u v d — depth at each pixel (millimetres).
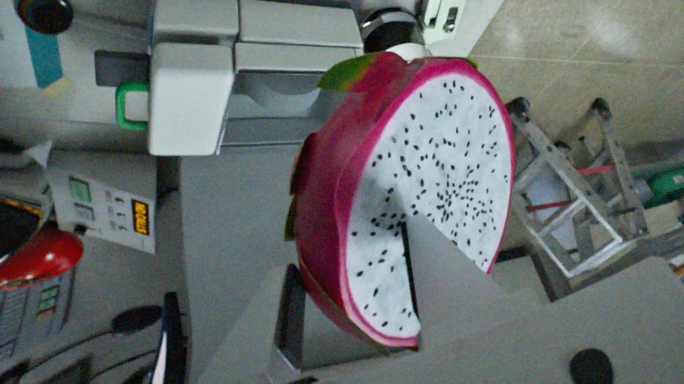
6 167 464
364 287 126
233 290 470
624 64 2513
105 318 1009
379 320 131
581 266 2184
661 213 5701
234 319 446
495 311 92
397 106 136
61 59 480
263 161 602
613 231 2037
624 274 75
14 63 461
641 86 2776
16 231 485
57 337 975
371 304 128
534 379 62
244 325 112
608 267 2731
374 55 159
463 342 73
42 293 791
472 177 166
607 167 2388
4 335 839
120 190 577
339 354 462
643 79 2718
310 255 130
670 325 62
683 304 64
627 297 70
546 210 3872
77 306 915
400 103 137
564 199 3820
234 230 522
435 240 123
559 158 2245
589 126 2939
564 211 2214
